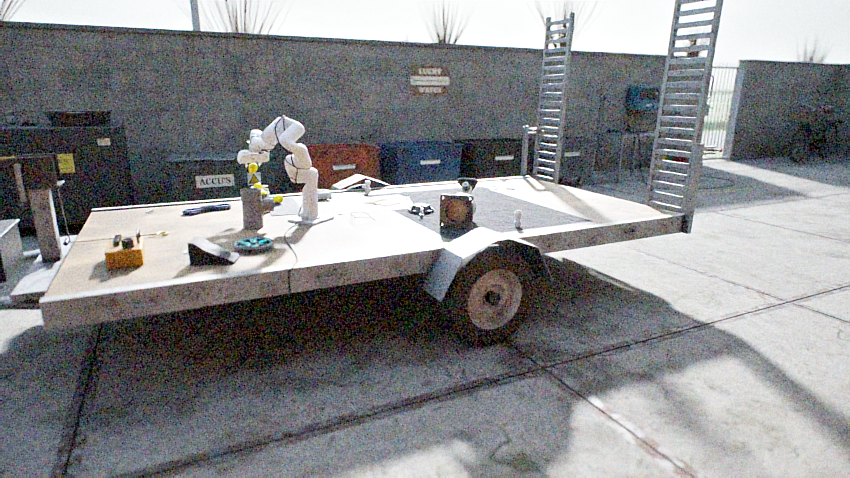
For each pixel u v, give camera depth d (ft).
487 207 12.029
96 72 18.213
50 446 6.463
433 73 23.679
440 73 23.828
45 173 8.330
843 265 13.517
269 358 8.622
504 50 24.984
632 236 10.731
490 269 8.623
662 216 11.117
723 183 25.704
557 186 14.793
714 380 8.058
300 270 7.793
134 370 8.224
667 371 8.308
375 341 9.233
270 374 8.137
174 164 16.562
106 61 18.259
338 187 14.014
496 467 6.158
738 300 11.181
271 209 10.027
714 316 10.370
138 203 19.800
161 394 7.582
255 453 6.365
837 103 37.323
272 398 7.504
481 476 6.012
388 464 6.194
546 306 10.795
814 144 34.814
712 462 6.267
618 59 28.137
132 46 18.480
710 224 17.646
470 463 6.221
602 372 8.265
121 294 6.807
